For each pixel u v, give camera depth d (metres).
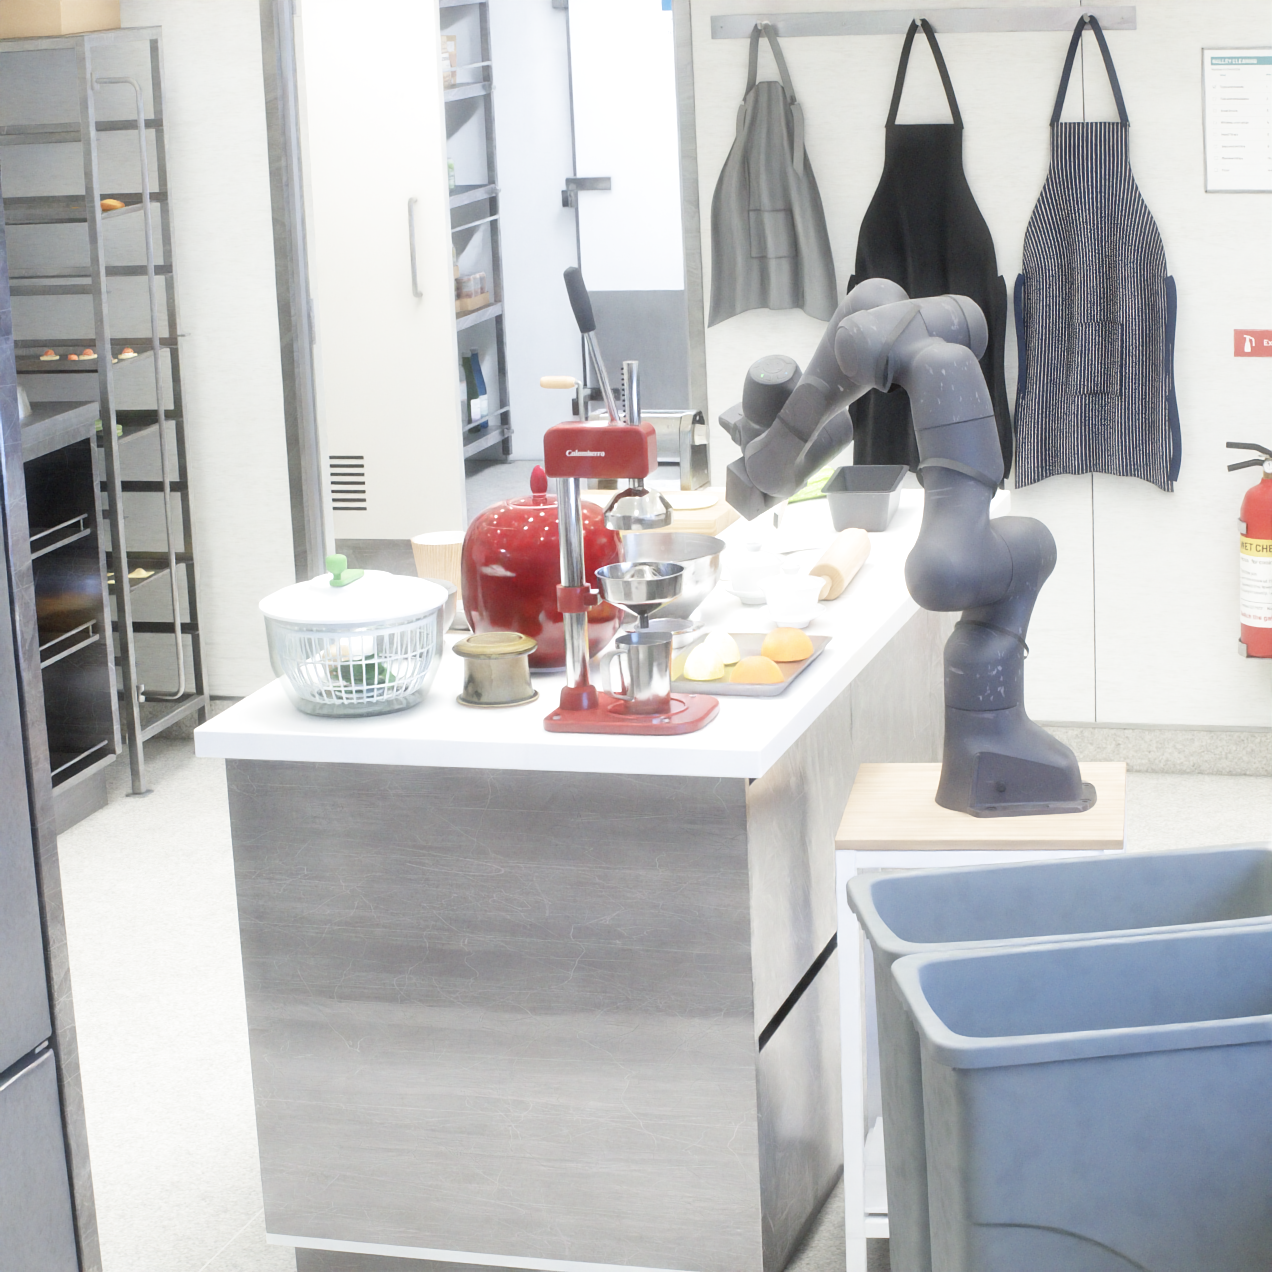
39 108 7.375
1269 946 3.185
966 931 3.449
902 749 5.032
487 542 4.463
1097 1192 2.968
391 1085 4.370
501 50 10.966
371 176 8.503
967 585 4.193
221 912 6.286
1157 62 6.593
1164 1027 2.922
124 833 6.868
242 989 5.822
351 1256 4.491
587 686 4.243
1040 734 4.309
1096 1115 2.948
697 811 4.139
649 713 4.201
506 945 4.266
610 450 4.135
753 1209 4.252
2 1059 2.959
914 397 4.249
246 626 7.533
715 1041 4.209
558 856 4.212
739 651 4.589
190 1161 5.008
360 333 8.620
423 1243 4.416
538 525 4.445
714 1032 4.206
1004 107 6.713
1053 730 7.006
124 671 7.097
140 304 7.417
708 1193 4.266
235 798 4.335
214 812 7.002
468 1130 4.351
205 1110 5.226
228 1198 4.853
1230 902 3.469
